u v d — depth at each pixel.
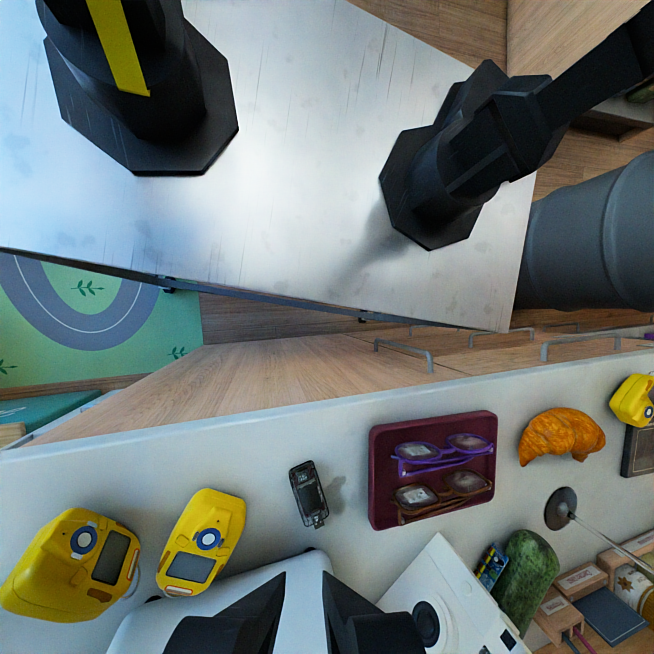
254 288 0.358
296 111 0.356
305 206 0.369
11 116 0.277
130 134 0.299
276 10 0.340
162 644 0.197
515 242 0.480
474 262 0.458
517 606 0.317
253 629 0.079
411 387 0.324
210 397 0.362
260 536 0.266
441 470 0.319
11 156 0.279
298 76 0.353
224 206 0.340
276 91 0.347
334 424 0.279
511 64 1.338
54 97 0.285
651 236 0.779
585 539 0.414
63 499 0.216
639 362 0.419
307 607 0.216
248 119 0.340
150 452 0.232
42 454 0.211
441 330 1.001
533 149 0.264
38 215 0.289
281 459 0.266
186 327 1.037
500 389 0.341
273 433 0.261
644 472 0.430
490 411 0.339
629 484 0.436
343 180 0.382
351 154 0.382
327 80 0.364
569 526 0.401
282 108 0.351
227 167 0.338
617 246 0.857
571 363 0.393
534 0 1.210
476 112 0.290
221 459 0.249
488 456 0.334
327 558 0.263
